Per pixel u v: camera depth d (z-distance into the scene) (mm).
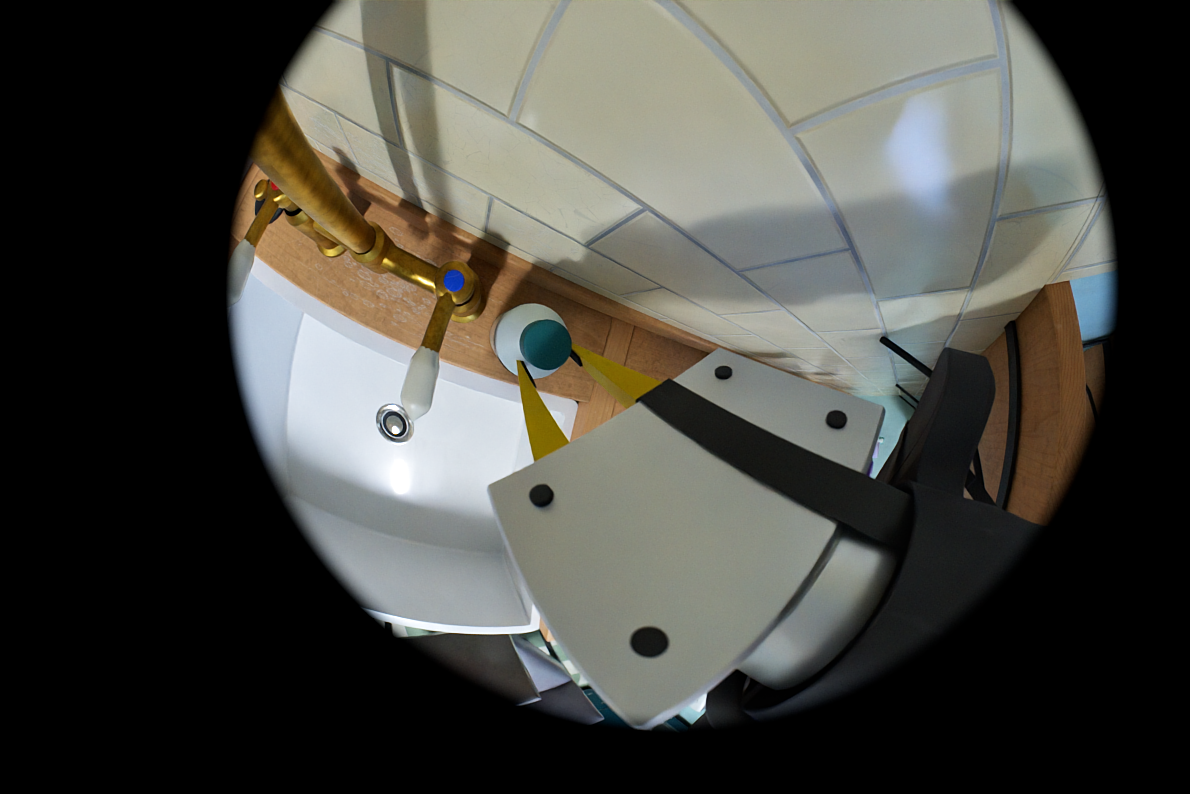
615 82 65
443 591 145
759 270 160
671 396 78
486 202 147
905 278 120
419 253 200
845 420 56
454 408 367
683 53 54
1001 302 98
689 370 91
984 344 169
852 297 161
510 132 88
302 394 141
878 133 57
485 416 405
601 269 218
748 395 75
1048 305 58
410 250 193
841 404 63
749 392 76
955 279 102
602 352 338
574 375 306
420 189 139
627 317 333
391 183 134
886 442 855
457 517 299
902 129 52
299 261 92
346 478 162
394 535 185
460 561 242
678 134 82
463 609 133
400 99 63
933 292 122
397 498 228
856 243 109
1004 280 81
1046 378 53
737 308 234
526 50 54
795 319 228
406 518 223
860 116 55
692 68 58
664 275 201
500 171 114
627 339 365
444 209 166
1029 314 84
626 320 352
